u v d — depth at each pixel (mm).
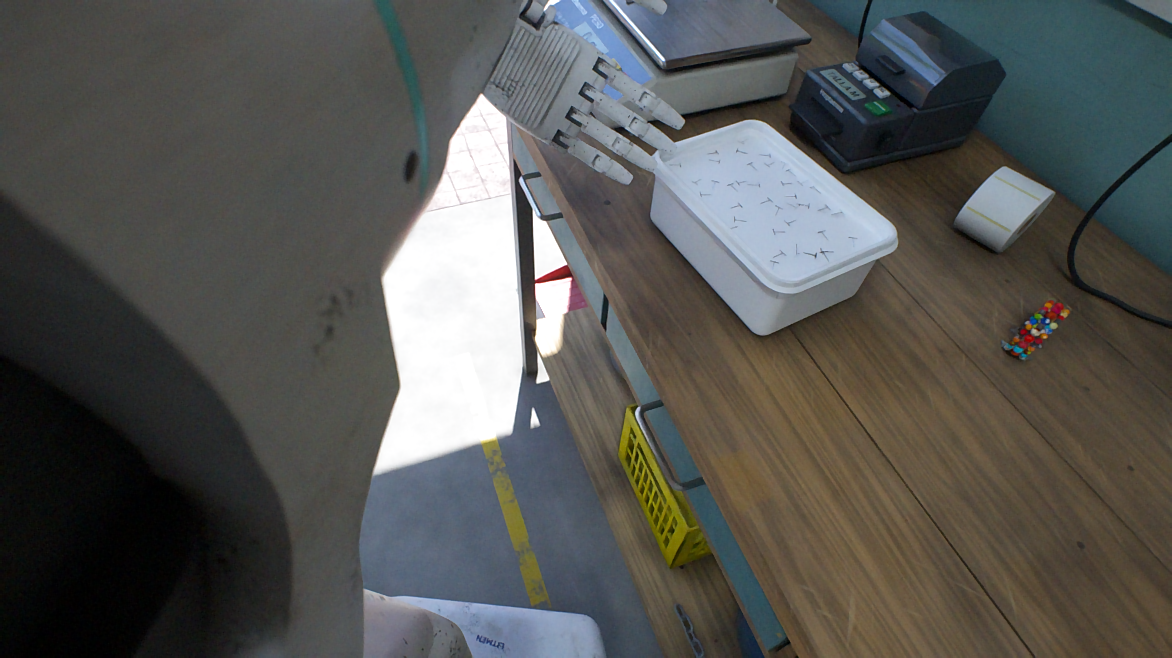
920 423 546
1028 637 438
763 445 529
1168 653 434
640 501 1214
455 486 1439
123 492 81
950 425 545
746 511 492
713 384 567
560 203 755
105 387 67
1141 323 622
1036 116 761
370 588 1294
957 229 691
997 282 654
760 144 669
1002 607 451
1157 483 514
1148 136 657
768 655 586
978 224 657
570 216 728
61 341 59
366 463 114
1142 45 641
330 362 85
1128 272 667
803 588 456
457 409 1567
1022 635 439
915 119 722
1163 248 671
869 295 639
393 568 1321
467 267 1877
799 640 450
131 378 62
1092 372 584
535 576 1315
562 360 1440
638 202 724
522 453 1494
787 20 804
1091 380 578
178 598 79
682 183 601
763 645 591
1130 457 529
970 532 485
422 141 91
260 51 60
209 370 58
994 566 469
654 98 483
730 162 648
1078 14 689
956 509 497
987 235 656
